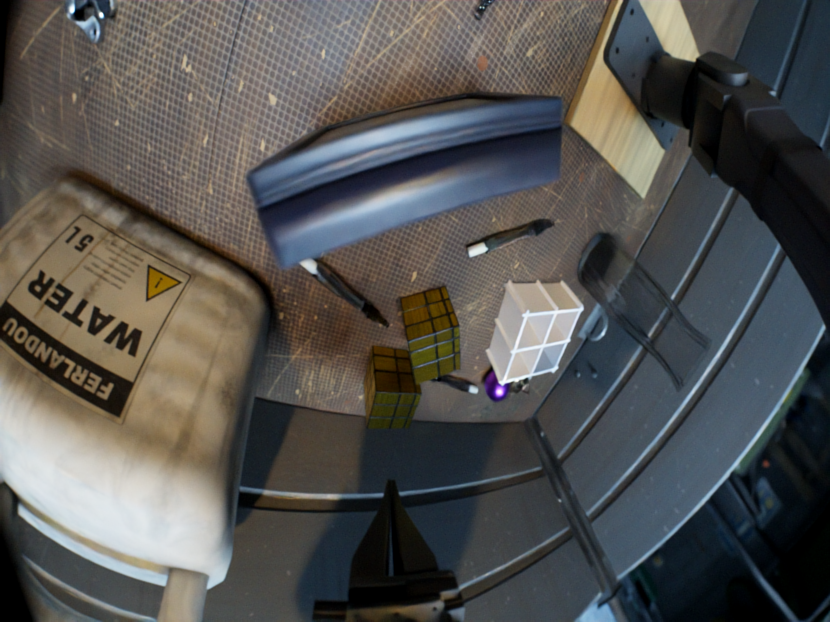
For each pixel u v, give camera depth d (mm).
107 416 51
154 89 97
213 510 84
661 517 327
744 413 277
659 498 339
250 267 193
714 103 176
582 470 456
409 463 338
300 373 266
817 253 94
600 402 466
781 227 124
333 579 185
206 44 110
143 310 92
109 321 69
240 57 128
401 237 255
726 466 278
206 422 101
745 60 342
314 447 265
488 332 377
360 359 297
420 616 96
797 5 250
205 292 140
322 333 259
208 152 140
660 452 360
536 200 309
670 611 2184
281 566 162
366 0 154
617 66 243
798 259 111
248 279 183
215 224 163
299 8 135
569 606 295
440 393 393
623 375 447
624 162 326
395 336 306
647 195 407
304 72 156
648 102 272
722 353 324
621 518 375
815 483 1443
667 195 437
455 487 356
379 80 185
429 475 344
